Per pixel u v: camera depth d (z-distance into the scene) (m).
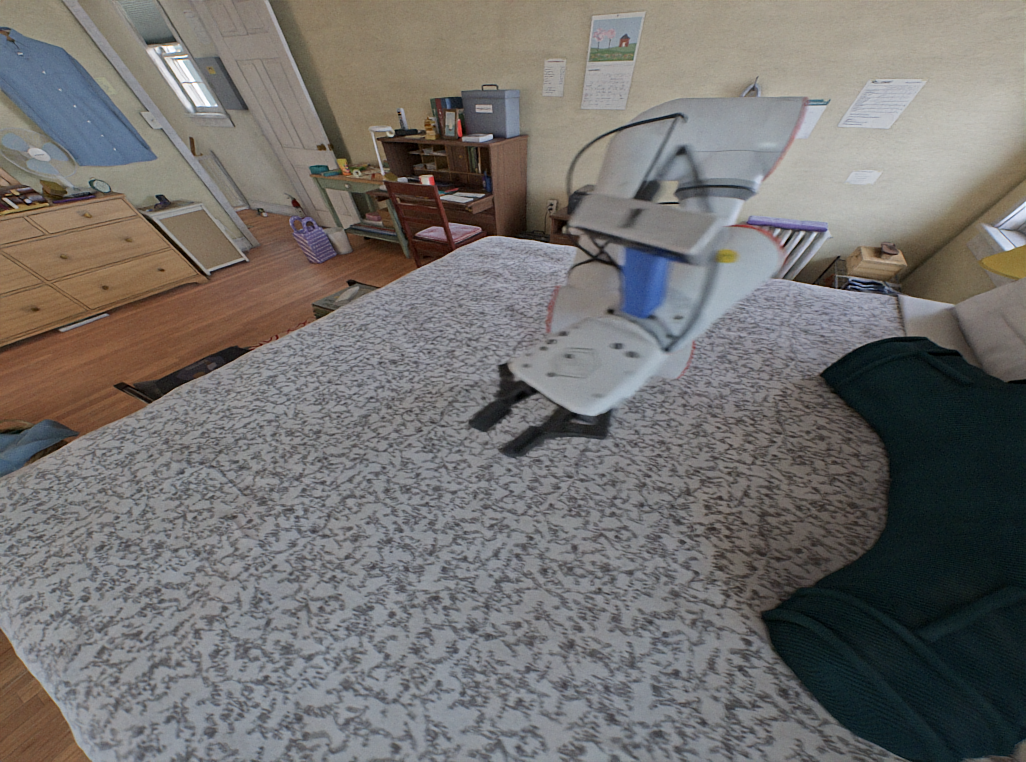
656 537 0.557
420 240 2.443
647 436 0.706
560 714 0.406
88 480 0.662
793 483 0.623
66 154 2.165
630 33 1.756
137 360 2.129
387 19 2.172
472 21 1.996
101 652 0.457
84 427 1.724
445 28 2.078
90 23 2.160
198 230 2.833
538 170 2.517
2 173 2.124
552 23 1.855
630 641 0.452
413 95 2.477
